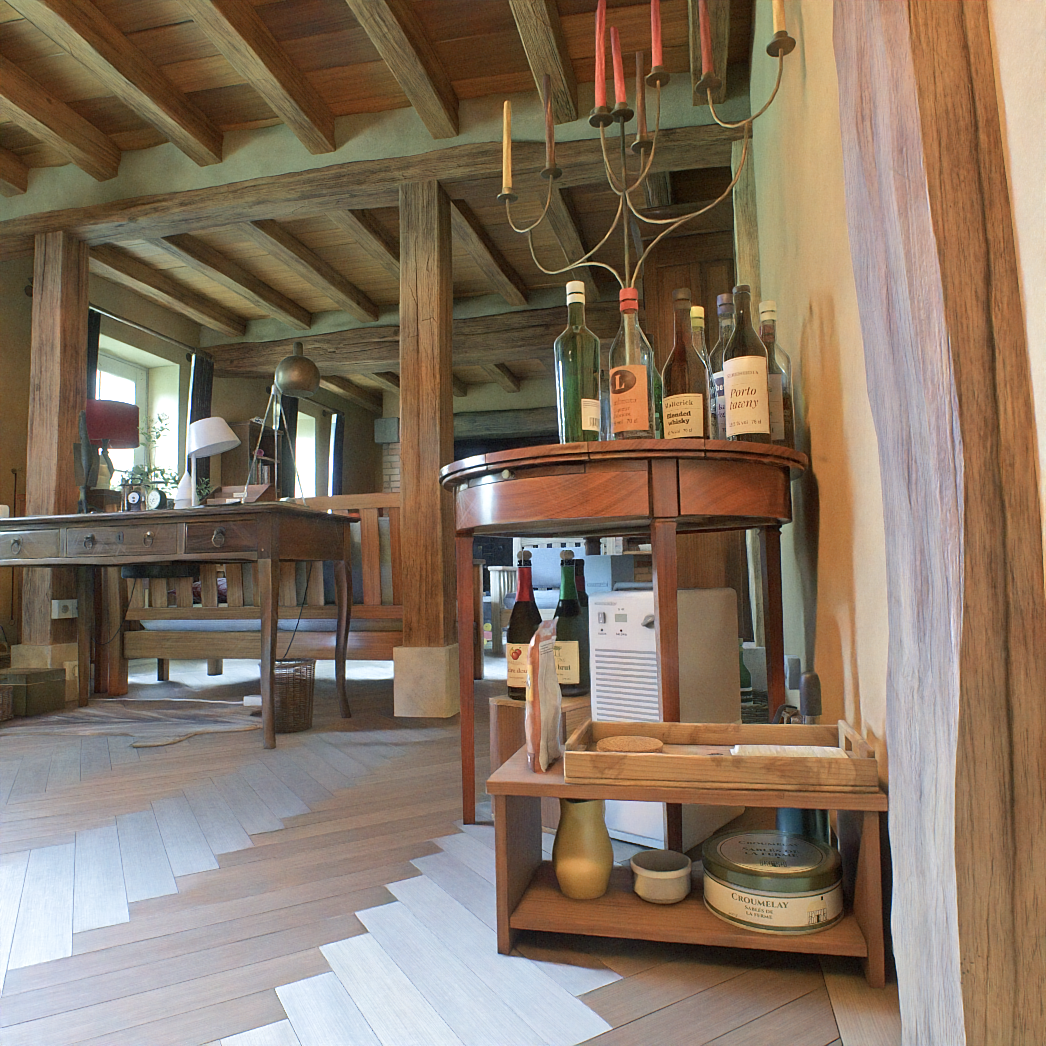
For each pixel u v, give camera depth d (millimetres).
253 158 3163
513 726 1551
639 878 1046
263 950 1024
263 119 3122
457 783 1866
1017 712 498
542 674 1077
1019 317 516
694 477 1291
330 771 2006
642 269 3770
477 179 2945
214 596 3375
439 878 1269
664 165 2853
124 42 2645
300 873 1301
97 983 938
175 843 1459
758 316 2617
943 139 543
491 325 4970
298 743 2363
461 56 2713
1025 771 495
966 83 543
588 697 1575
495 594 5116
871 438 1007
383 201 3142
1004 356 516
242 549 2362
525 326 4923
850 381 1132
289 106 2795
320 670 4309
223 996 908
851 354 1115
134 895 1212
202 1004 890
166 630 3551
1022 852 493
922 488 576
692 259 3174
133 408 3988
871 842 904
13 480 3967
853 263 705
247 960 997
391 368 5298
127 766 2089
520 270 4616
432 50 2651
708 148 2739
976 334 524
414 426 2905
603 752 989
